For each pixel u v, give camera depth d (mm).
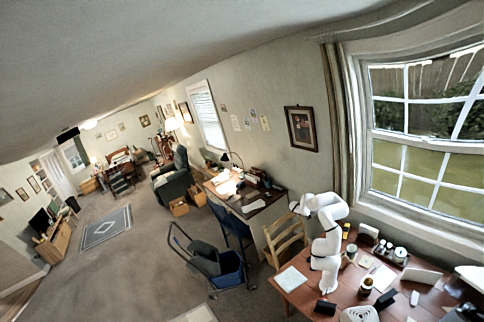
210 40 892
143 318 1805
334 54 929
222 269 2139
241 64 1859
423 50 644
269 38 1271
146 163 7499
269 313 1622
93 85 833
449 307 698
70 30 274
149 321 1761
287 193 2216
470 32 555
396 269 916
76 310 1973
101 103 1747
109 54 521
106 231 3772
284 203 2199
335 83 992
